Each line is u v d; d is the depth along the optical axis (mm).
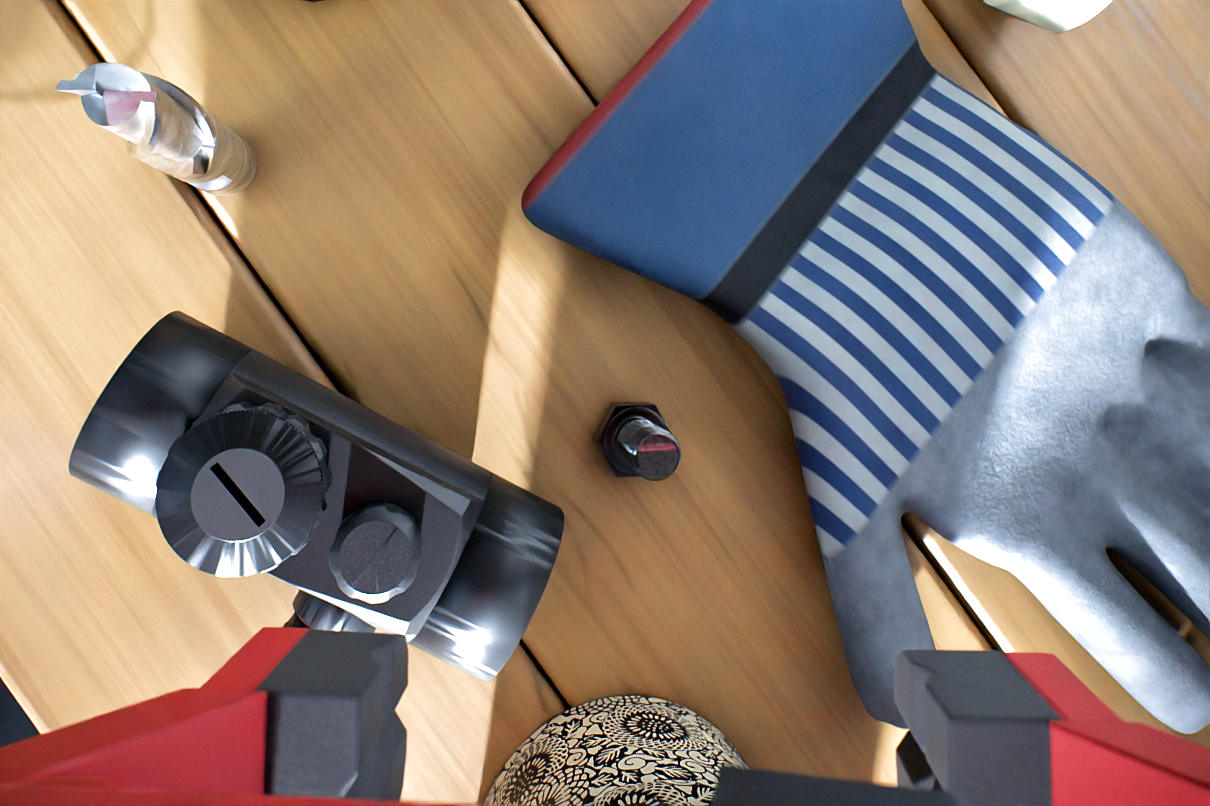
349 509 194
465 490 206
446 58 263
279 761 83
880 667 238
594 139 246
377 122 258
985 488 252
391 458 200
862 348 244
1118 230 262
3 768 68
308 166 253
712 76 252
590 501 253
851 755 255
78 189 244
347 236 252
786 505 261
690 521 256
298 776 83
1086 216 260
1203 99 298
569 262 261
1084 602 247
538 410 254
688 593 254
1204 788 69
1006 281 254
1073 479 256
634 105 248
